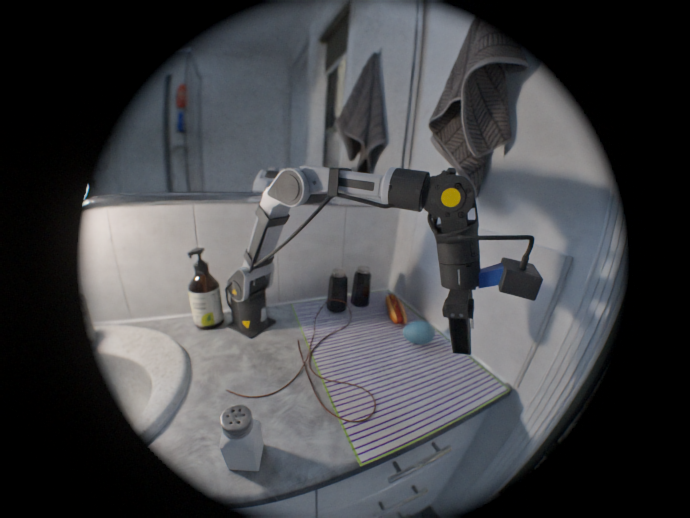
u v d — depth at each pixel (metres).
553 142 0.373
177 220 0.540
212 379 0.435
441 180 0.298
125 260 0.515
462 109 0.413
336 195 0.370
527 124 0.411
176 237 0.552
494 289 0.505
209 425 0.346
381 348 0.572
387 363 0.525
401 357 0.547
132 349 0.449
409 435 0.366
